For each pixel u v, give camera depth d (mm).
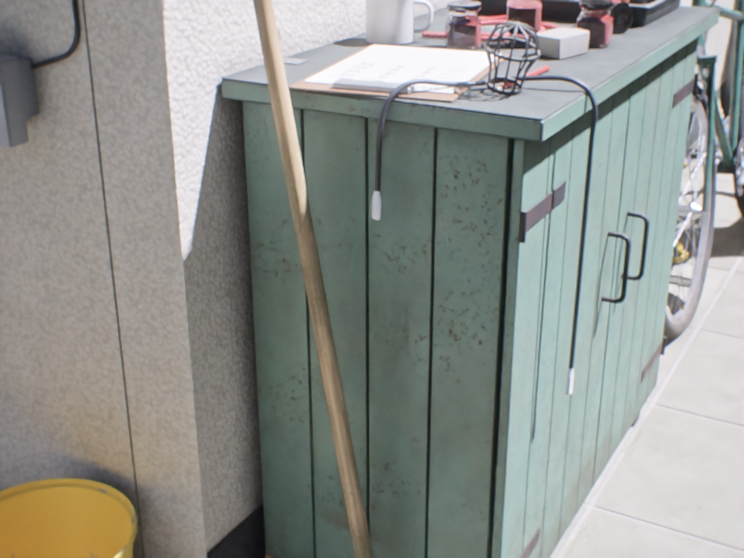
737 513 2043
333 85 1377
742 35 3149
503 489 1499
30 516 1716
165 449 1638
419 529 1602
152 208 1469
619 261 1841
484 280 1389
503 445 1472
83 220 1547
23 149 1557
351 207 1454
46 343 1691
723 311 2912
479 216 1359
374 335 1513
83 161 1504
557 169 1428
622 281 1748
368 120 1391
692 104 2711
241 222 1587
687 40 1848
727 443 2279
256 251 1567
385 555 1657
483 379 1446
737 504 2070
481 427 1477
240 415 1690
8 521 1696
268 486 1734
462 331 1435
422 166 1375
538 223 1400
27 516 1713
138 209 1483
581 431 1834
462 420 1489
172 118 1396
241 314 1635
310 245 1415
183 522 1679
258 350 1637
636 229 1909
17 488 1698
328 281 1520
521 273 1377
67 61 1450
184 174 1442
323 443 1638
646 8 1825
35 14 1449
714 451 2249
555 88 1399
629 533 1984
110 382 1646
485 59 1551
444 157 1354
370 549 1573
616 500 2083
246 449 1727
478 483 1514
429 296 1442
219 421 1638
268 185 1512
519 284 1378
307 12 1637
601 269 1741
